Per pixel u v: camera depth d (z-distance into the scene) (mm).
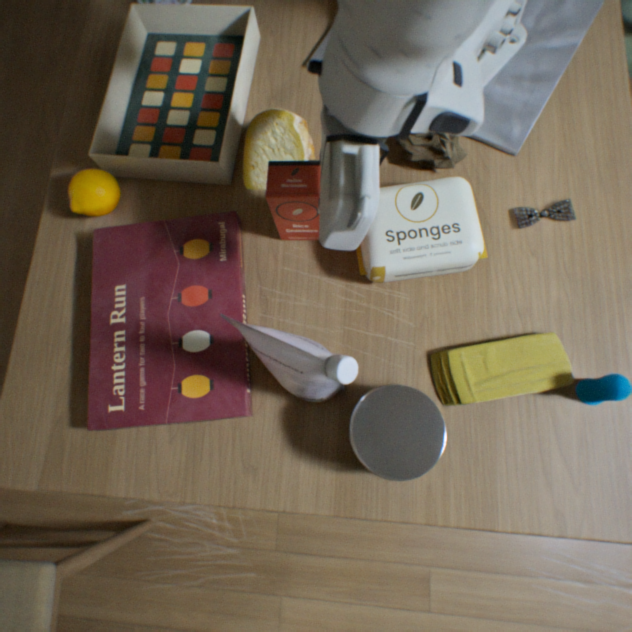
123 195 651
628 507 498
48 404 587
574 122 613
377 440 468
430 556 1142
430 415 469
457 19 260
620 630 1068
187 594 1174
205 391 538
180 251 585
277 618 1141
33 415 586
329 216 398
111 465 561
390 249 524
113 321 571
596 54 634
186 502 543
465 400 521
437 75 312
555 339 528
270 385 566
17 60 1107
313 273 596
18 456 575
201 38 697
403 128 348
